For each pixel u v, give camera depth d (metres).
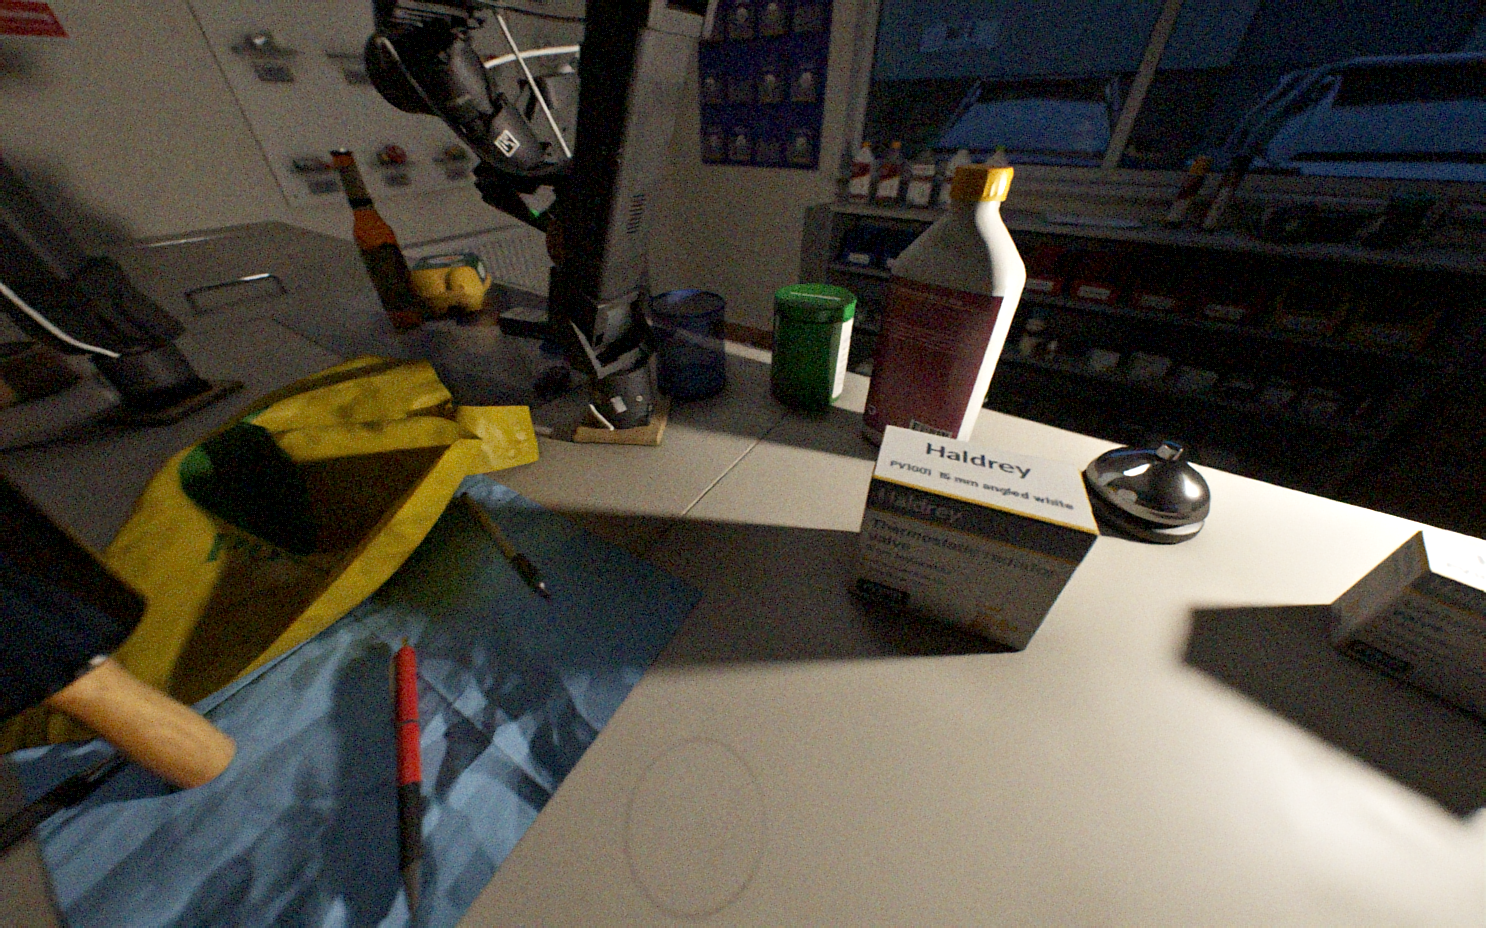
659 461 0.434
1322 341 1.422
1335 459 1.585
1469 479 1.388
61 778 0.227
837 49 2.054
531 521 0.370
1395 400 1.435
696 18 0.272
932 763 0.231
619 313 0.421
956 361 0.361
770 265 2.742
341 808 0.217
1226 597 0.310
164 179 1.255
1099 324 1.989
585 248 0.363
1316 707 0.252
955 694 0.259
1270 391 1.568
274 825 0.212
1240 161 1.440
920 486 0.251
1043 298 1.769
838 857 0.202
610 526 0.366
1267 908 0.189
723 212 2.749
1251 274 1.616
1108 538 0.353
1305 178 1.582
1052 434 0.467
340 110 1.492
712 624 0.295
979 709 0.252
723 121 2.480
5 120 1.047
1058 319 2.062
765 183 2.523
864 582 0.303
